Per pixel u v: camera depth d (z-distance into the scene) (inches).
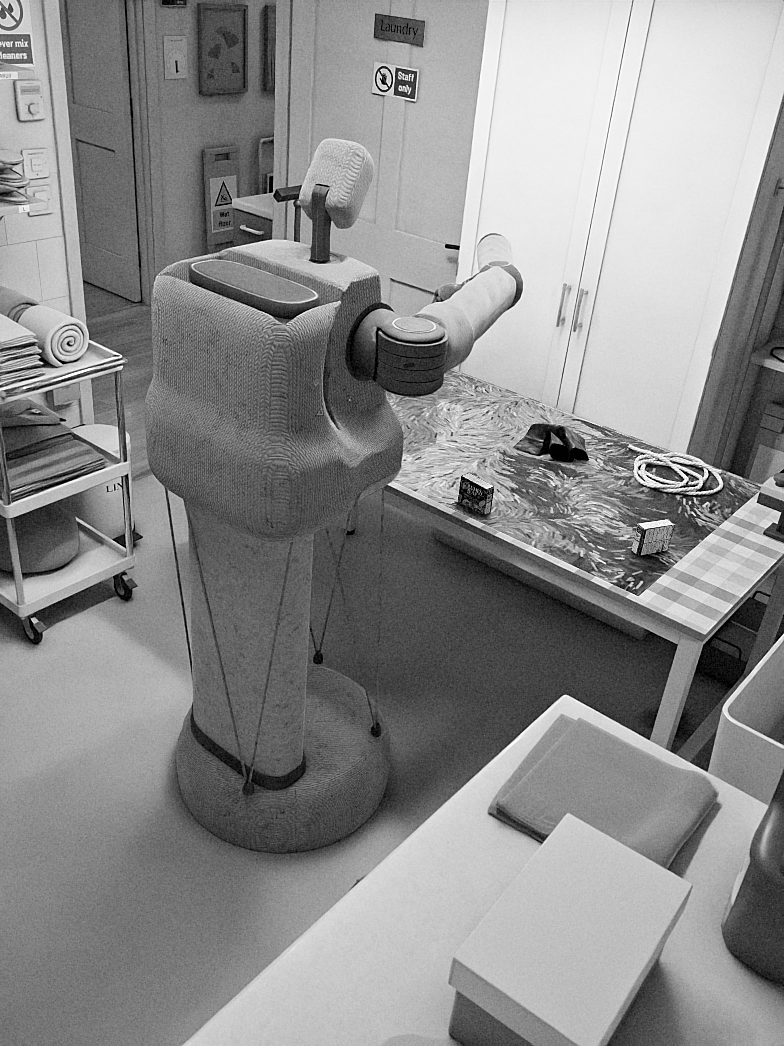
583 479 99.35
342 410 77.17
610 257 109.03
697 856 38.46
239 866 91.52
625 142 103.07
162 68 198.37
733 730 63.74
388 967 33.18
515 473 99.24
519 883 31.82
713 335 104.29
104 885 88.55
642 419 113.62
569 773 41.04
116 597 125.90
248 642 83.59
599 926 30.67
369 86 137.04
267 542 77.29
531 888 31.69
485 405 113.44
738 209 98.06
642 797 40.25
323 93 142.63
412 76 131.23
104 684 111.52
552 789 40.16
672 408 110.69
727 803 41.04
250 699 86.67
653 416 112.57
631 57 99.55
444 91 129.67
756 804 41.14
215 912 87.08
